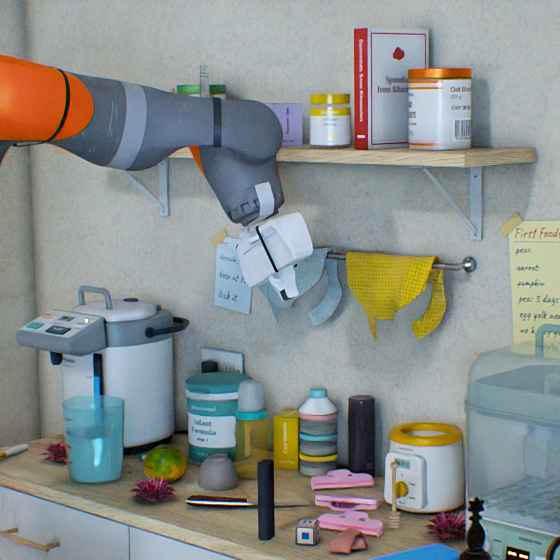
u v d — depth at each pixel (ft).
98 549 8.304
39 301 11.035
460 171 8.111
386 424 8.704
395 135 7.999
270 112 7.357
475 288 8.127
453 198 8.166
